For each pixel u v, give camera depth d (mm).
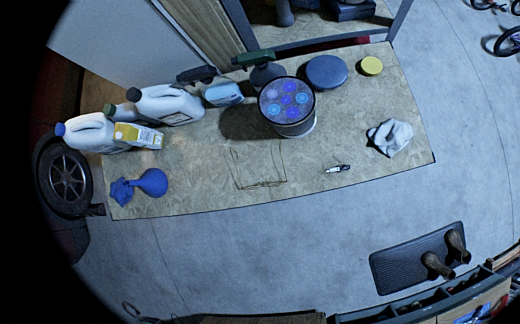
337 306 1389
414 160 688
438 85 1652
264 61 544
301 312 1390
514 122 1567
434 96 1638
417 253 1433
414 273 1401
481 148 1549
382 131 683
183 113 641
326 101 732
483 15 1772
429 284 1378
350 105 726
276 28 754
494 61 1674
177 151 725
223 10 494
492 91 1625
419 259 1422
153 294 1429
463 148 1558
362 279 1427
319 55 760
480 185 1499
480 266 1319
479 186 1498
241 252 1501
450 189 1512
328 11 760
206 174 708
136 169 721
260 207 1556
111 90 1791
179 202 695
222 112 741
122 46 466
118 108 572
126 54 506
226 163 711
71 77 1481
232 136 725
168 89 551
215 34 563
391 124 686
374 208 1521
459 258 1259
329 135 713
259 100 537
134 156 730
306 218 1531
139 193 705
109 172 724
